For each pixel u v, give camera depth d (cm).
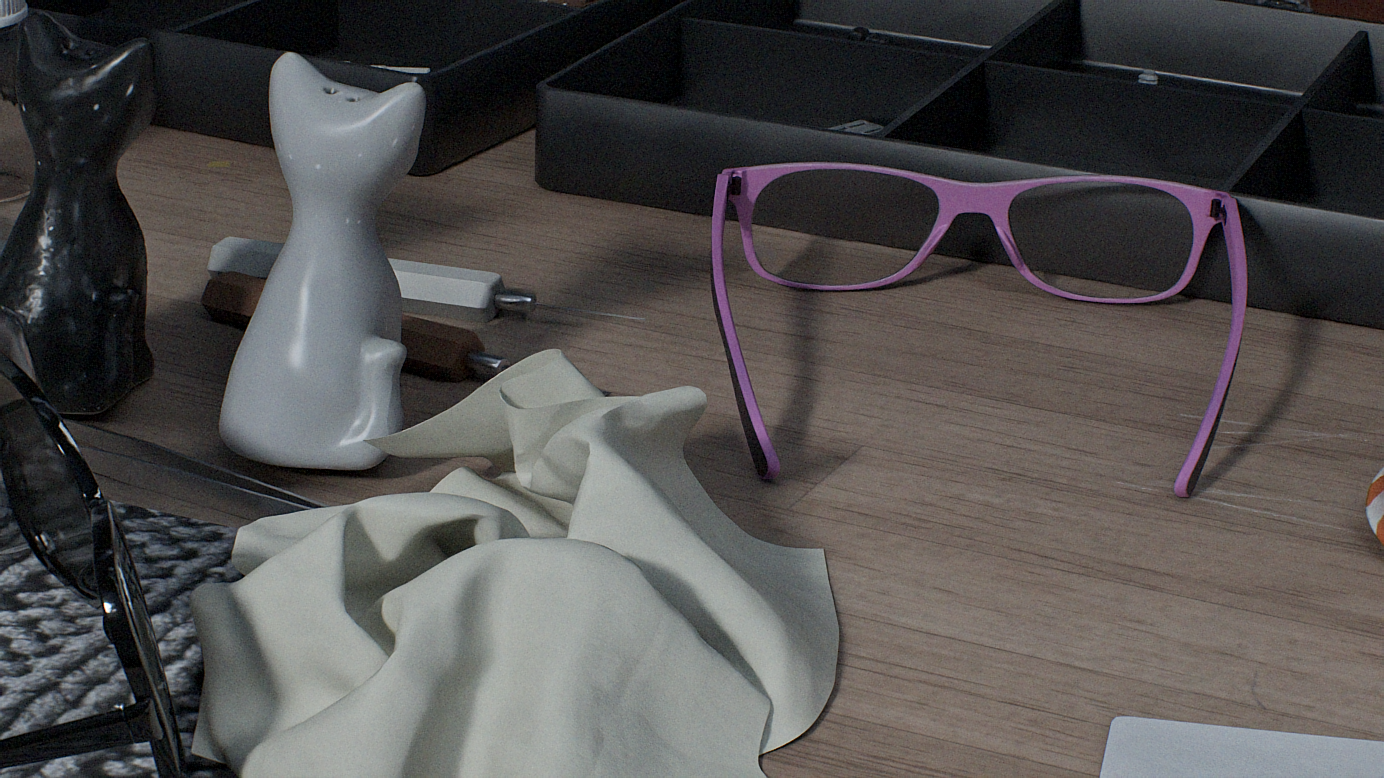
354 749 52.2
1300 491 68.9
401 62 97.5
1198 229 77.8
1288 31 95.6
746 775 56.0
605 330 77.0
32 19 68.3
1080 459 70.3
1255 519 67.4
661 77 93.1
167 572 63.4
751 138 83.0
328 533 55.1
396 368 66.9
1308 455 70.8
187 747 56.6
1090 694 59.6
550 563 55.3
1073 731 58.2
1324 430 72.2
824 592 63.3
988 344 76.8
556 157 85.9
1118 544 66.1
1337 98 91.9
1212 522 67.2
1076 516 67.4
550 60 91.6
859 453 70.3
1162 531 66.7
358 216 66.3
